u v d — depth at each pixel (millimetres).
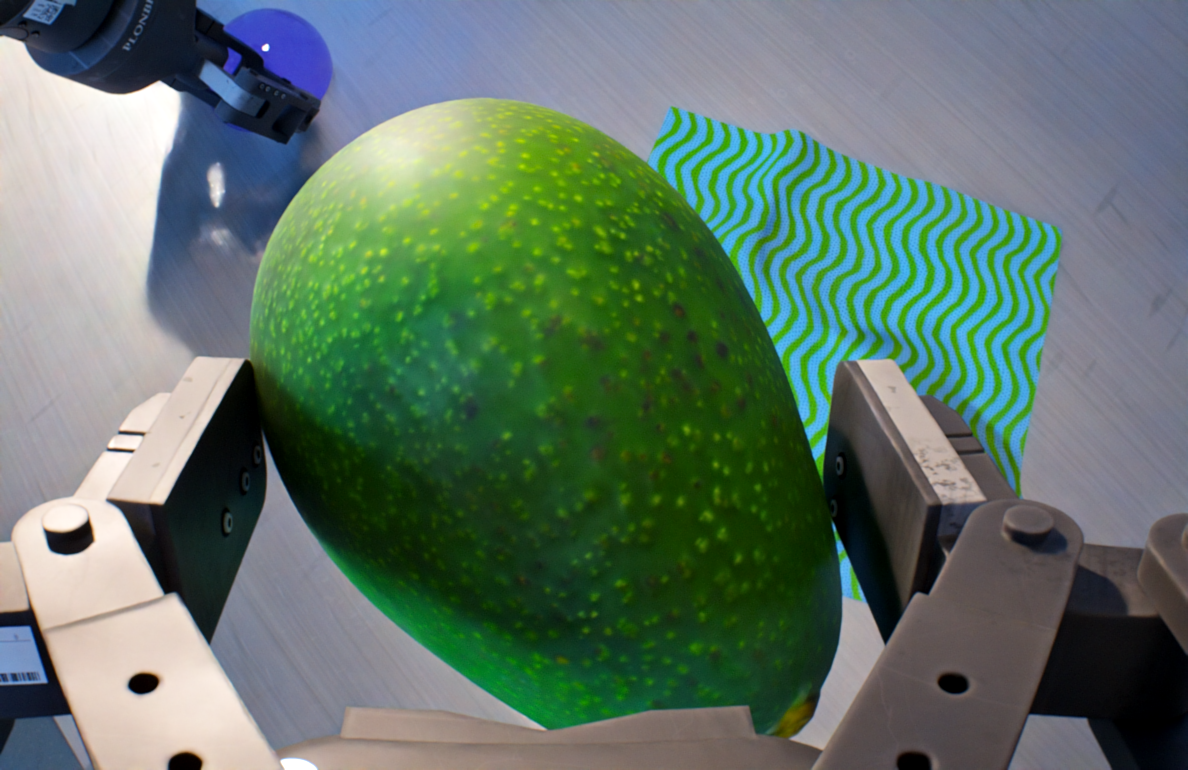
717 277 127
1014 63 583
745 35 592
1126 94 573
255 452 129
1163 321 500
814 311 503
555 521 108
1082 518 450
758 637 113
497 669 115
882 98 570
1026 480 461
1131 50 590
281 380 122
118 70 419
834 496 134
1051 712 91
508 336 111
